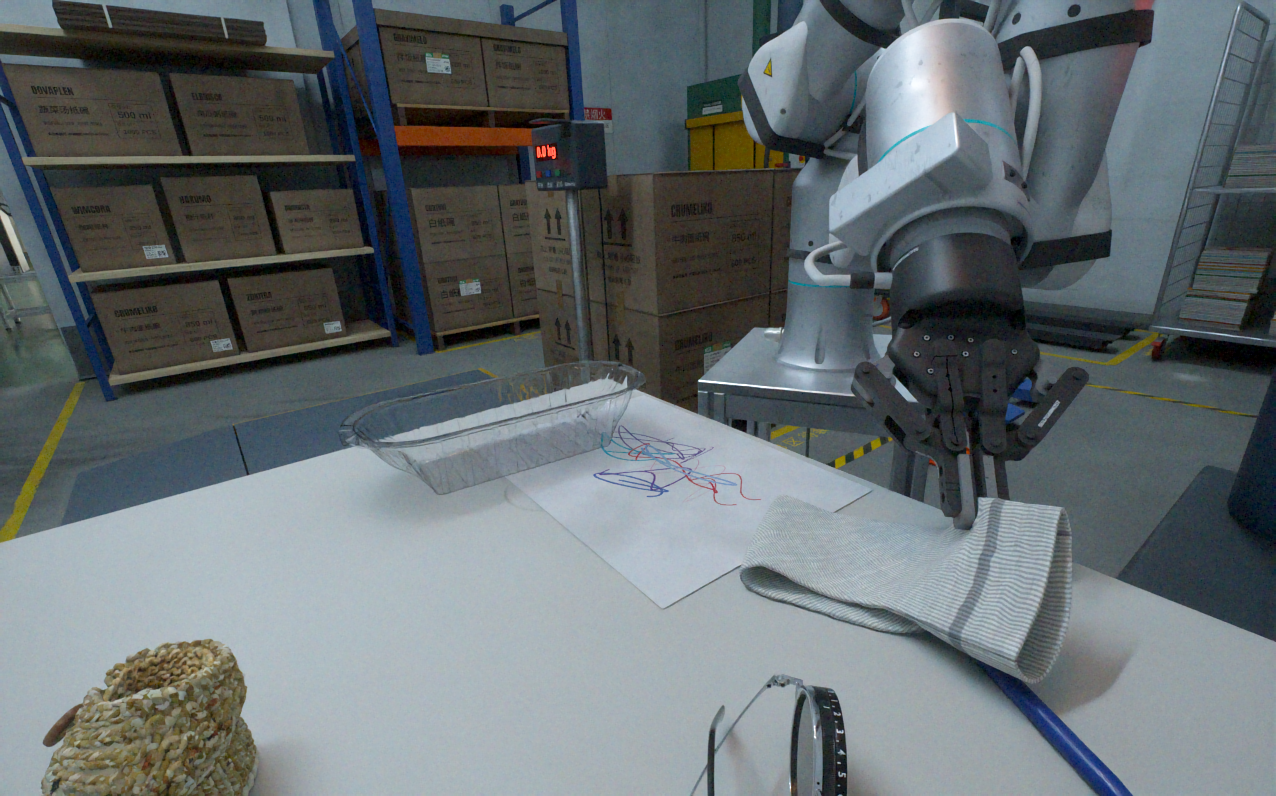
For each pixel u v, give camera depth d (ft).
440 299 13.105
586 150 5.943
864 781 0.775
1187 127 11.212
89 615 1.157
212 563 1.306
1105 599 1.079
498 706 0.912
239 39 10.436
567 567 1.238
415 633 1.071
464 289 13.380
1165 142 11.506
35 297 24.223
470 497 1.538
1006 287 1.111
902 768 0.790
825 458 7.427
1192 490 2.038
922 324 1.183
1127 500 6.210
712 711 0.887
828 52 2.145
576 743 0.846
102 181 11.621
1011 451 1.051
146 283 11.523
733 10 18.657
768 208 7.393
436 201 12.523
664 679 0.948
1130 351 11.075
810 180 2.579
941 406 1.083
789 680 0.803
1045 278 1.654
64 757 0.669
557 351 8.910
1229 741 0.806
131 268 10.870
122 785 0.644
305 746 0.860
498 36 12.315
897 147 1.317
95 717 0.678
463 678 0.967
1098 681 0.909
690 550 1.270
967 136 1.129
